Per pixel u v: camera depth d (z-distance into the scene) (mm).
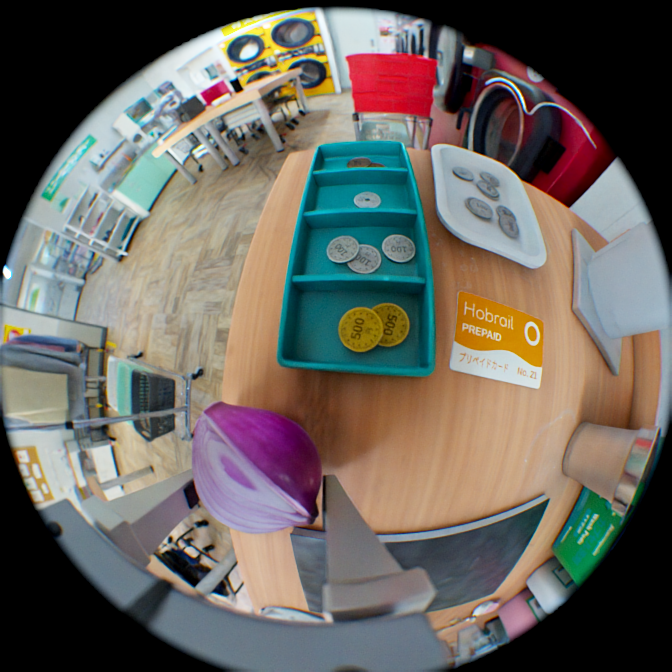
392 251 114
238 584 893
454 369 105
